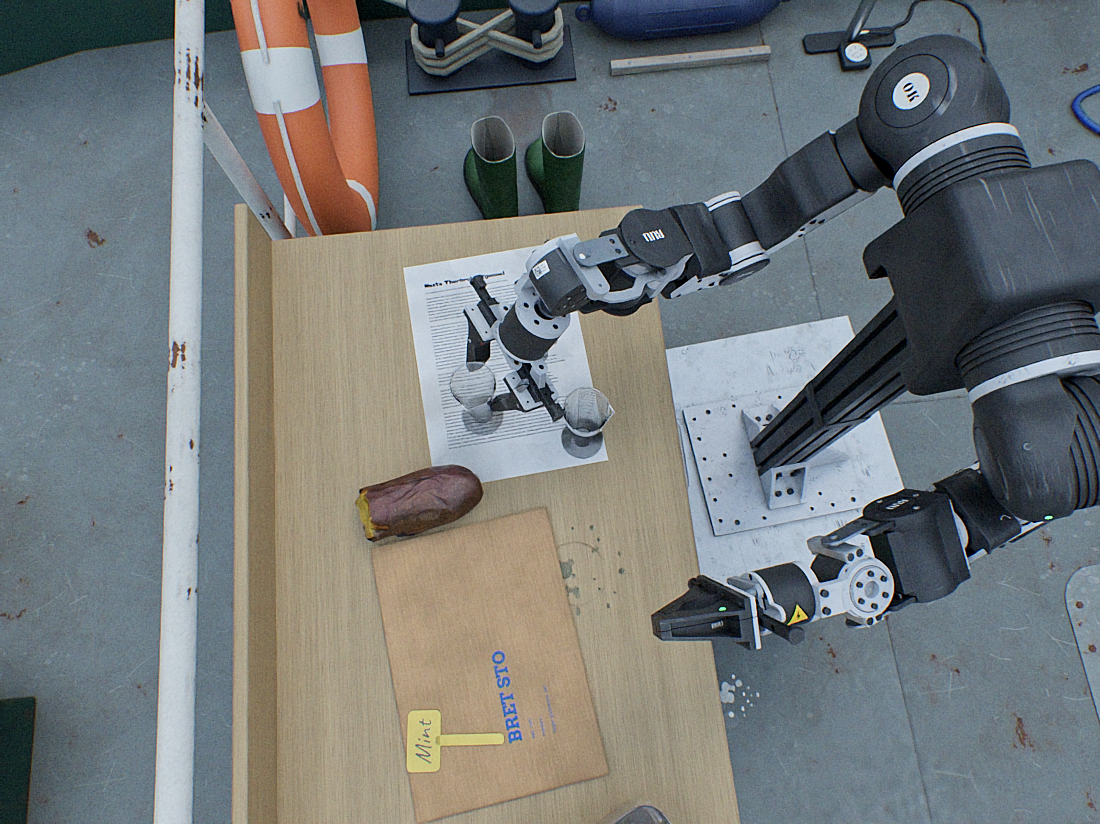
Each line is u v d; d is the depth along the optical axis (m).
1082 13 2.141
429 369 0.989
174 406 0.836
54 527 1.784
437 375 0.987
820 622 1.716
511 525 0.931
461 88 2.077
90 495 1.803
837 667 1.690
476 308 0.833
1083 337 0.592
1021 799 1.620
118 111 2.079
